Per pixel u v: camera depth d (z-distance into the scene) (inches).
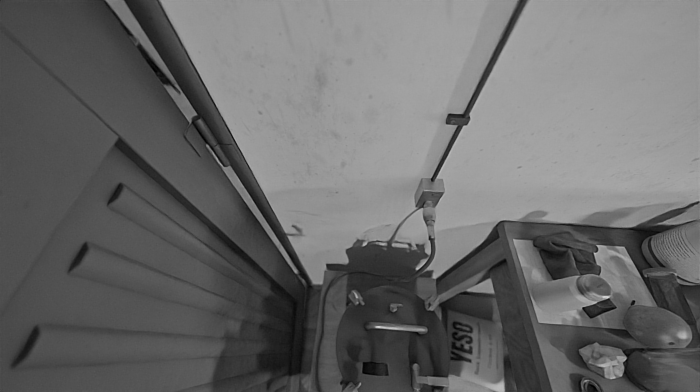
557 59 9.76
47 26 7.05
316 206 21.55
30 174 6.59
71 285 8.03
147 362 11.00
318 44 9.93
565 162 14.67
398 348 19.90
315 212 22.54
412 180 17.29
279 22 9.35
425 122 12.89
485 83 10.56
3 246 6.03
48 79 7.04
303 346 45.24
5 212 6.08
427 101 11.81
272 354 29.22
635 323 15.31
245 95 12.26
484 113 12.15
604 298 13.53
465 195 18.42
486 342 36.33
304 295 48.94
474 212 20.47
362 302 20.32
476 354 35.42
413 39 9.52
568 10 8.39
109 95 8.88
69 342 7.67
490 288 41.88
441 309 40.12
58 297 7.66
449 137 13.65
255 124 13.86
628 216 19.28
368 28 9.31
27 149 6.54
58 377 7.61
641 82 10.30
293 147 15.26
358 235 26.39
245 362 21.49
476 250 27.62
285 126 13.83
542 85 10.72
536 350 16.20
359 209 21.45
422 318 21.30
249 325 22.56
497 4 8.39
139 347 10.25
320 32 9.54
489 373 34.89
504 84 10.80
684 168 14.38
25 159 6.49
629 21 8.53
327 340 29.90
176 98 84.48
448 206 19.95
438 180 16.77
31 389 6.96
